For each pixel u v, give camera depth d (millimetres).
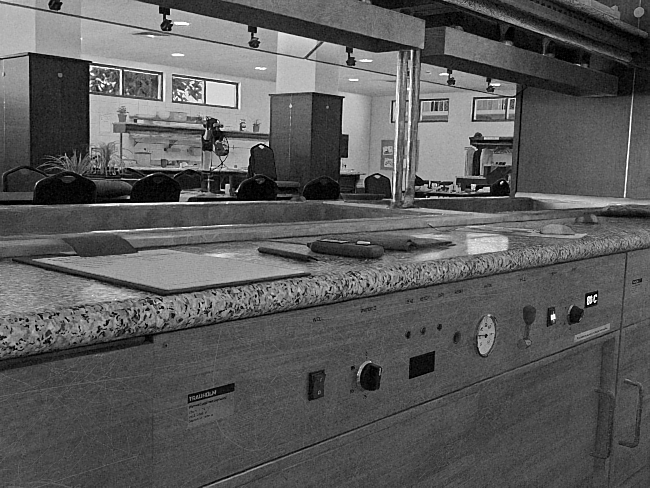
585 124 3315
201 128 11381
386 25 1952
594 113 3285
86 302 715
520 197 3351
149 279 830
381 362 1090
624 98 3195
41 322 660
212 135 6120
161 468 808
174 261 982
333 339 1003
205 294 802
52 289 777
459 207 2949
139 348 746
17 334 641
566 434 1694
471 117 16971
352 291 977
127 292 776
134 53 12616
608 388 1808
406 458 1172
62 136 6932
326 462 1024
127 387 740
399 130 2166
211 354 845
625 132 3201
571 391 1690
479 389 1317
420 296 1149
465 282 1245
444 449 1256
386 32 1955
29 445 668
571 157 3367
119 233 1191
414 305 1139
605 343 1807
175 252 1077
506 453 1478
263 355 907
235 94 15599
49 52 6777
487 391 1394
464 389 1278
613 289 1750
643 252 1878
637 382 1856
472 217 1924
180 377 815
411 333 1140
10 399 650
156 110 14067
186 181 7138
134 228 1837
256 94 15912
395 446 1146
